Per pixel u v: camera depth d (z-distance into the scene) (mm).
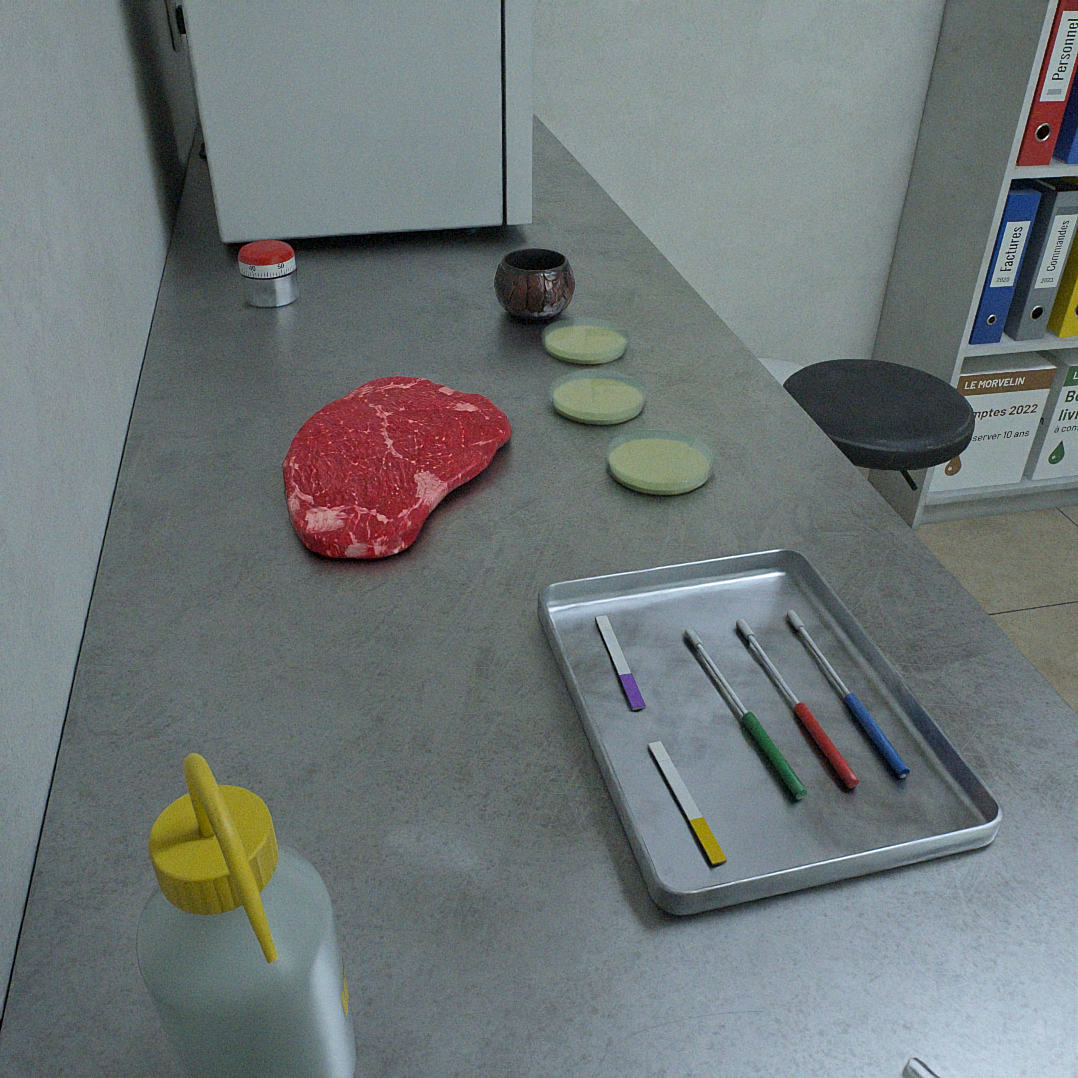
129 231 1056
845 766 587
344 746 611
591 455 893
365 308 1153
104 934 506
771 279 2310
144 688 650
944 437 1643
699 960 499
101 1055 456
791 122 2112
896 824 564
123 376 941
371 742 614
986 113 1957
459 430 891
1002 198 1955
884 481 2496
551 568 758
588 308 1159
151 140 1281
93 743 611
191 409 955
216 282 1214
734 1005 480
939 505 2404
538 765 601
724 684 646
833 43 2038
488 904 523
